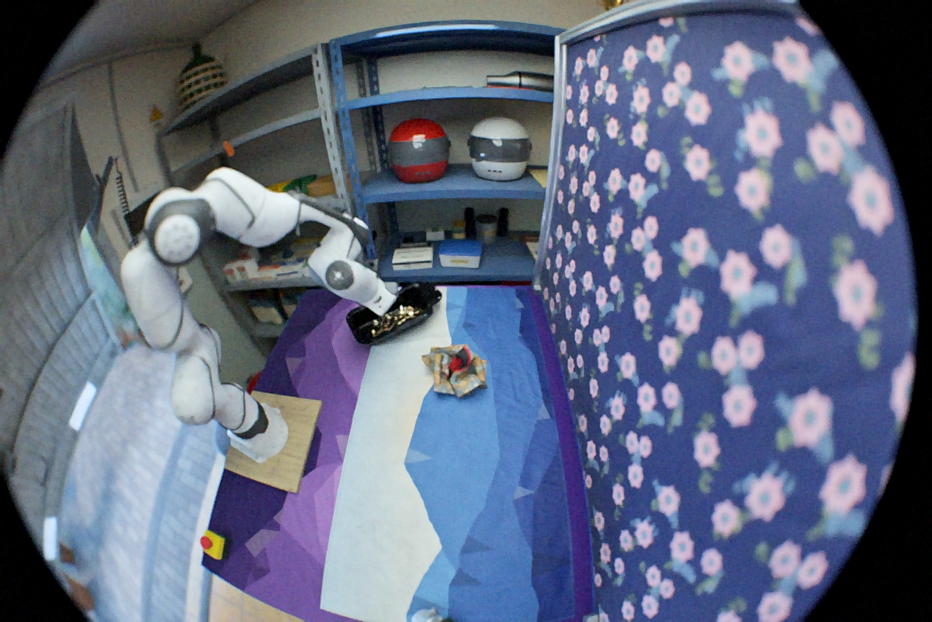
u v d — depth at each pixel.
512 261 1.223
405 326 0.879
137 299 0.242
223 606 0.561
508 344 0.902
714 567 0.109
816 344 0.076
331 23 0.671
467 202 1.363
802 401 0.084
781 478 0.082
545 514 0.511
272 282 1.226
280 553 0.424
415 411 0.742
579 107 0.518
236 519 0.466
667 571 0.183
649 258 0.368
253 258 1.262
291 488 0.550
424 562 0.446
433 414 0.730
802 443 0.070
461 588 0.395
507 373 0.819
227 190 0.318
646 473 0.327
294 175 1.240
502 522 0.509
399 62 0.856
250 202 0.361
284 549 0.435
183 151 0.847
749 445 0.142
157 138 0.585
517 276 1.152
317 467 0.616
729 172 0.166
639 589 0.216
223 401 0.440
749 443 0.143
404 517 0.529
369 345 0.917
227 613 0.532
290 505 0.528
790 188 0.086
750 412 0.153
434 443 0.671
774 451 0.104
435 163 0.913
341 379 0.828
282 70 0.667
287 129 1.048
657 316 0.354
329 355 0.901
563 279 0.805
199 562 0.736
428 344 0.918
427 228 1.393
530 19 0.663
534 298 1.063
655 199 0.328
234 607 0.589
